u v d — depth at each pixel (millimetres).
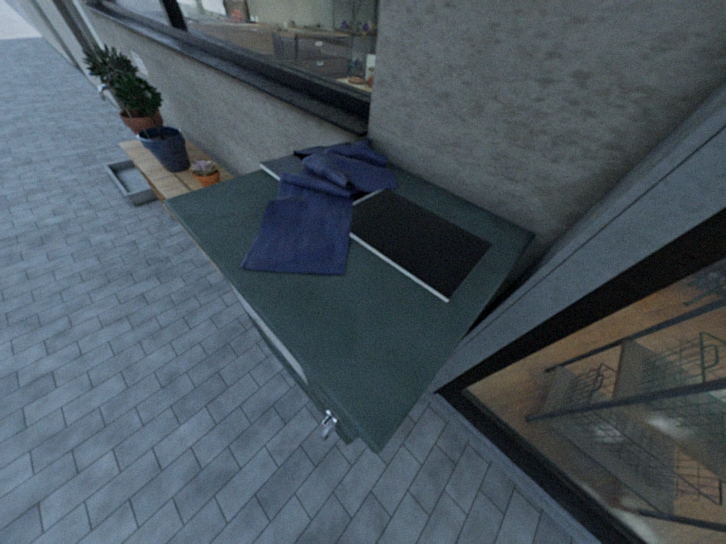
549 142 314
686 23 212
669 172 206
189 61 919
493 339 452
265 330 490
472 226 378
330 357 224
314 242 319
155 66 1213
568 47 263
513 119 328
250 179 416
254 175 425
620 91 254
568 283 307
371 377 216
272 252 300
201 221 334
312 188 387
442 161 428
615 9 232
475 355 515
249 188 397
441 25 329
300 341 232
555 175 328
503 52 300
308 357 223
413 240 335
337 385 209
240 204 367
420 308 269
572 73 270
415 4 337
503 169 368
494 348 463
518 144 338
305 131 654
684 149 194
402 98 419
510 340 424
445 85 363
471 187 417
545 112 302
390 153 497
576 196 325
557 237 366
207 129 1175
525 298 360
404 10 349
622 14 231
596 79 261
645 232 234
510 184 372
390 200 397
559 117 296
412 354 233
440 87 369
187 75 1000
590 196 315
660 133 251
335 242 321
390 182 435
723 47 207
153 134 1124
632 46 236
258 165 984
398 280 293
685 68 223
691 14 209
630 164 276
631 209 232
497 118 339
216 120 1039
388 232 343
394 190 430
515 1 272
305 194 384
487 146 366
